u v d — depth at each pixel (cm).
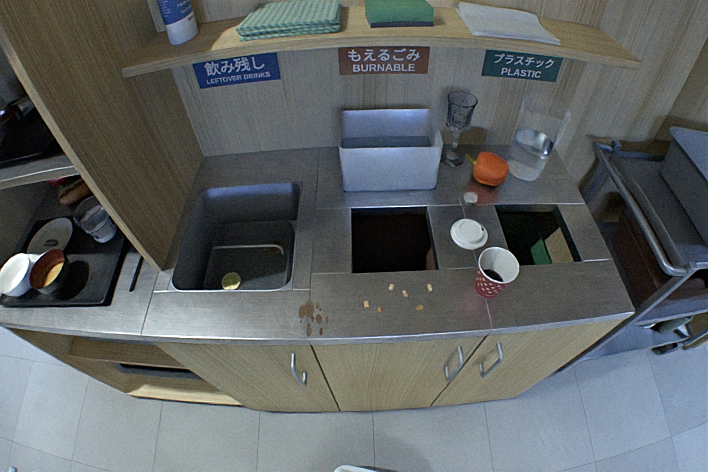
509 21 57.0
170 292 66.4
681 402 118.5
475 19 56.2
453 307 63.6
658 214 75.2
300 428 126.0
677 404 118.3
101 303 64.6
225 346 64.4
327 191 81.9
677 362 130.3
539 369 89.7
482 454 117.5
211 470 114.7
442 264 69.3
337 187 82.6
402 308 63.8
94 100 45.8
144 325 61.9
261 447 121.2
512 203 78.8
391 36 51.7
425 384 91.9
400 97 80.4
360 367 75.8
